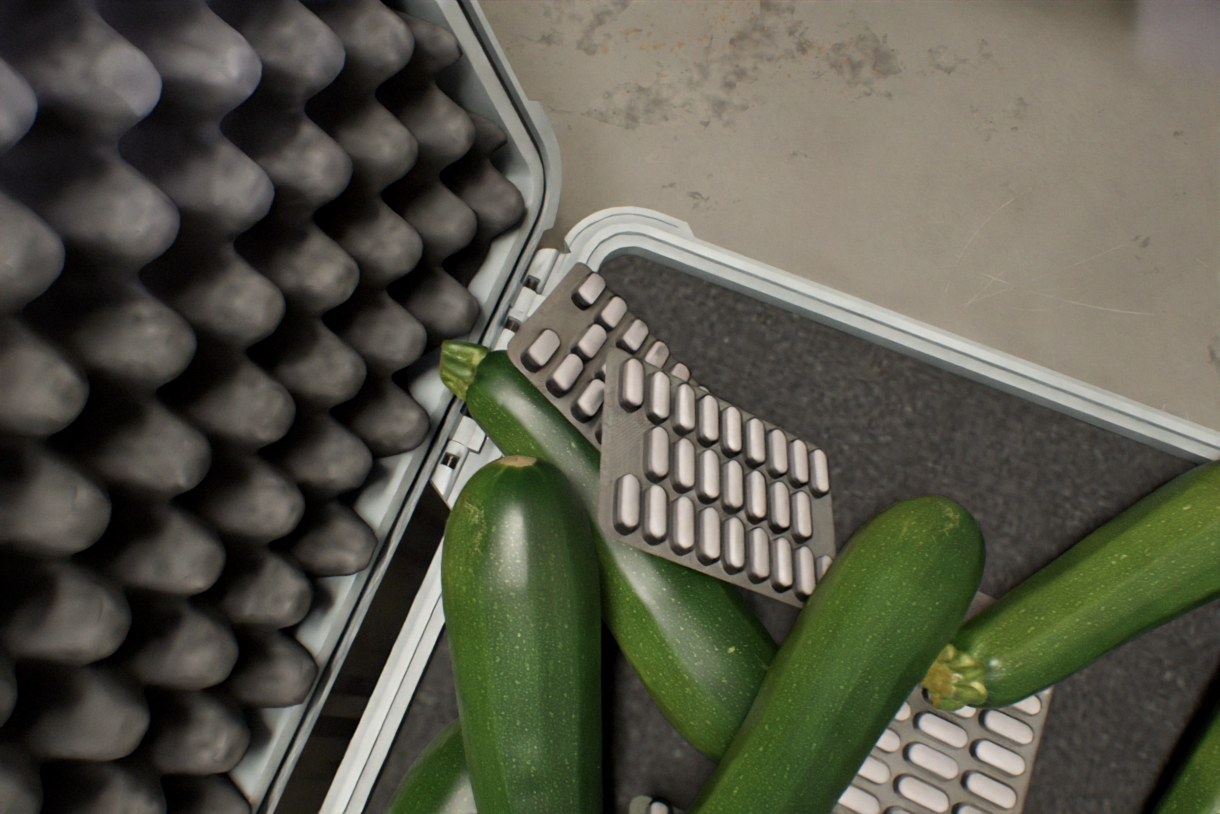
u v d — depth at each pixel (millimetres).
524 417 385
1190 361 666
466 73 402
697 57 717
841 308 479
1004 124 717
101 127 267
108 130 268
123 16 287
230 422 328
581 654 329
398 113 387
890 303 664
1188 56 750
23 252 244
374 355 387
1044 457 471
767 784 332
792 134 701
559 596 322
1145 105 732
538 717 323
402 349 387
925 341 478
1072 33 749
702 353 475
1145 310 676
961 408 476
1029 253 684
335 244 349
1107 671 440
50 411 259
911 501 404
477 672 324
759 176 688
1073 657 399
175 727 343
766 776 334
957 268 676
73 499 273
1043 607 403
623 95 702
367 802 399
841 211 684
